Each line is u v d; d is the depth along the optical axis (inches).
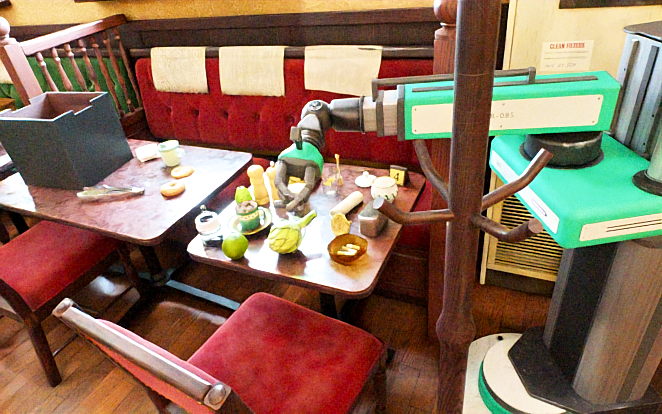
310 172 34.69
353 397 46.08
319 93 77.63
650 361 45.88
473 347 63.35
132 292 85.58
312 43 78.34
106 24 89.18
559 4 48.78
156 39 93.46
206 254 50.50
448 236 19.66
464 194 17.90
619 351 44.79
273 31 80.39
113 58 92.61
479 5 13.95
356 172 61.66
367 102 37.48
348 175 61.25
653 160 31.15
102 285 88.49
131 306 79.44
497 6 14.06
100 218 60.20
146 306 81.81
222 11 83.04
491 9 14.01
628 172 33.78
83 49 86.43
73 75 104.63
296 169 36.03
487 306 71.57
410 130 36.75
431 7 66.20
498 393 53.20
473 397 57.13
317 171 35.85
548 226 33.55
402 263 68.12
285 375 46.58
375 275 44.13
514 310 70.21
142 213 59.87
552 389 52.09
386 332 69.85
